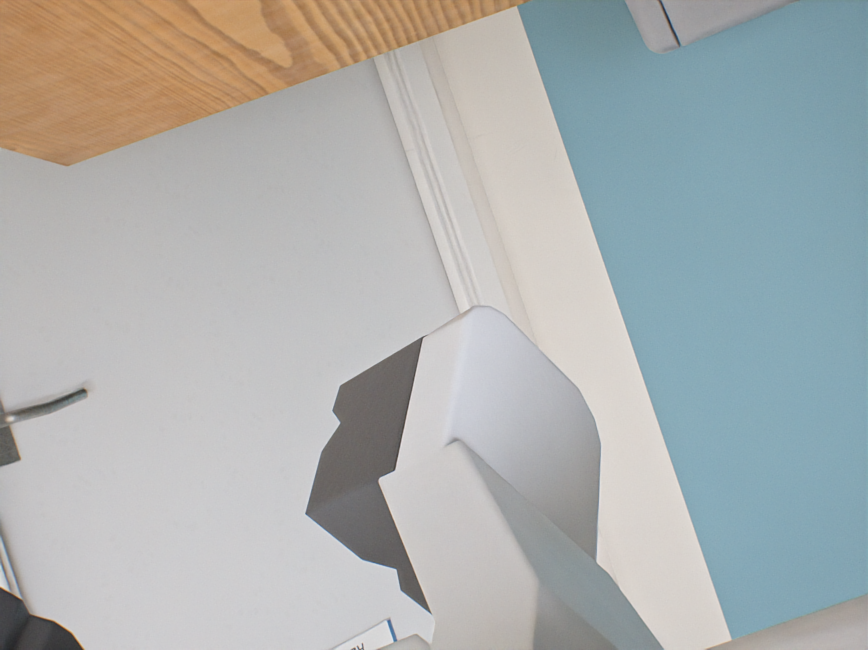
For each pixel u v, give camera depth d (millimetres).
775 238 2081
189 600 1924
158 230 2032
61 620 1788
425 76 2435
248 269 2130
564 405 106
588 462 105
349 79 2376
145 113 1360
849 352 2038
